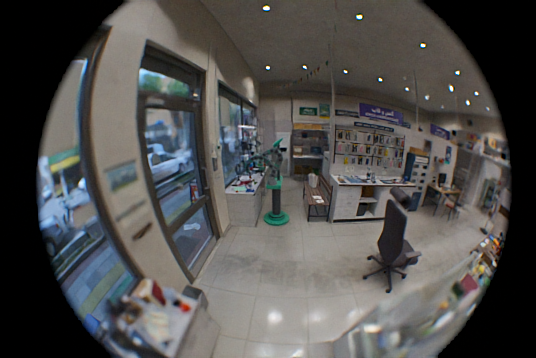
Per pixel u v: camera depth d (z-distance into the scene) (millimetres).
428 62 1205
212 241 2198
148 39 493
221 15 1162
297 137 5481
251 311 1236
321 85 4749
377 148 2770
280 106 5218
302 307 1274
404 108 4340
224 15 1178
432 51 802
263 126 5547
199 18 914
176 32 735
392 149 2720
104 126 459
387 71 2564
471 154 2099
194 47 1118
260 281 1655
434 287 284
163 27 547
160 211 1150
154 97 904
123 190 680
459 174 2942
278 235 2581
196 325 633
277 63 3332
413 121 4575
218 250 2175
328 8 991
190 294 1209
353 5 764
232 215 2774
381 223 2644
